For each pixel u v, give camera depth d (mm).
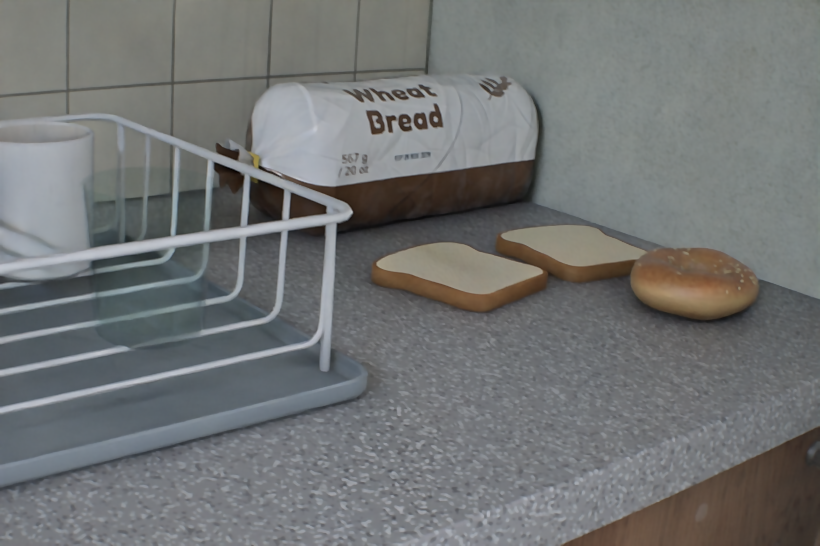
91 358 650
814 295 934
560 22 1109
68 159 740
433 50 1259
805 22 898
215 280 868
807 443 857
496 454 620
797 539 900
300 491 567
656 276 850
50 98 993
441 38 1246
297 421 643
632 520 721
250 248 952
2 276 759
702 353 784
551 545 601
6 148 724
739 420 693
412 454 614
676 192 1033
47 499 537
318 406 658
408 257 911
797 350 801
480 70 1207
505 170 1109
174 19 1050
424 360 743
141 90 1050
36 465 549
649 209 1060
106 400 641
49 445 583
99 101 1025
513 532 576
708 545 799
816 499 900
